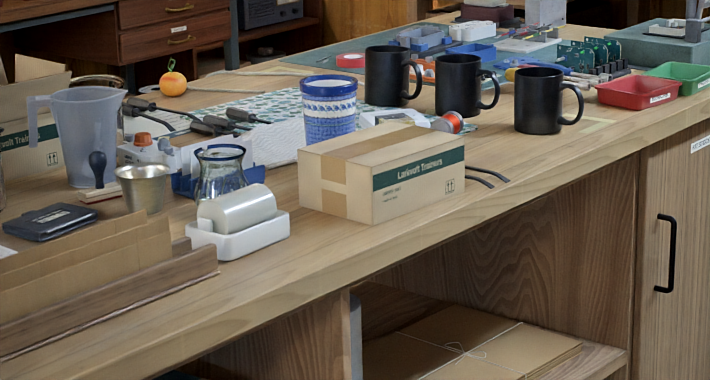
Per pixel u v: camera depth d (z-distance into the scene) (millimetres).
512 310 2797
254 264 1826
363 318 2820
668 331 2726
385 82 2561
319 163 1999
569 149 2302
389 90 2565
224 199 1851
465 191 2101
